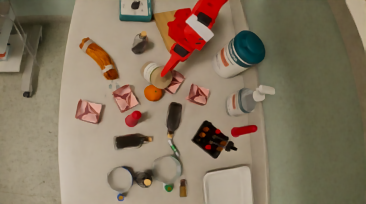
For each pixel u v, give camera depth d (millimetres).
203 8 486
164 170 592
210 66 732
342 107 411
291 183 544
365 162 335
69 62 567
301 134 530
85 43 557
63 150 508
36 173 1159
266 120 671
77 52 582
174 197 582
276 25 625
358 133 363
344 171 386
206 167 638
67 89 548
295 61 557
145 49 661
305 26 514
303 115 528
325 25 448
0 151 1087
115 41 632
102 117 567
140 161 575
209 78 718
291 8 557
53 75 1353
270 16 648
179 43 507
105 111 574
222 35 787
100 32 621
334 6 412
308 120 510
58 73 1370
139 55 649
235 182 658
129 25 662
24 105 1230
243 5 779
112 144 559
